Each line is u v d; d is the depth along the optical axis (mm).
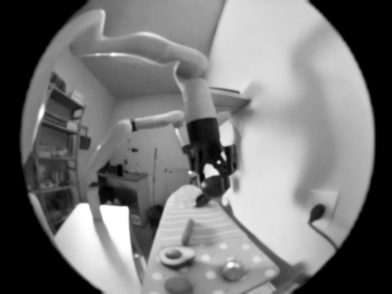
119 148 1669
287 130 210
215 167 200
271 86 249
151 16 407
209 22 563
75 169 577
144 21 444
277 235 159
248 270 91
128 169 1642
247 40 292
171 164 1789
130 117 1794
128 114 1795
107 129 1636
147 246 720
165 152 1806
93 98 1070
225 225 350
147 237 899
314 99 111
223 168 215
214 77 855
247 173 403
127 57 879
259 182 318
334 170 63
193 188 977
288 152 206
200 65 205
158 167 1745
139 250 481
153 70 1268
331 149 77
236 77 469
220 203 682
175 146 1849
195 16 489
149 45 133
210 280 82
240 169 464
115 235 254
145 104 1881
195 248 221
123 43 107
